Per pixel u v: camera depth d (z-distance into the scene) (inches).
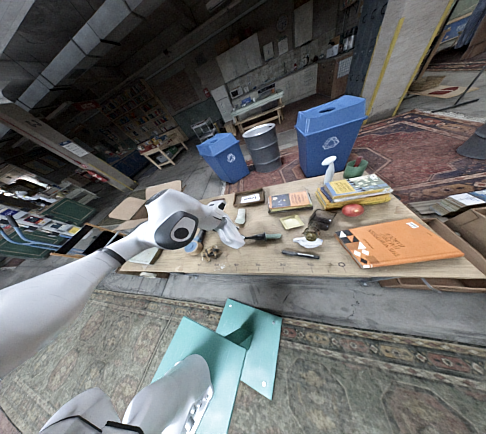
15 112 101.66
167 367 21.42
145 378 38.22
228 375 18.58
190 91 207.95
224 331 39.05
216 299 46.39
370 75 76.42
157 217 10.74
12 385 50.07
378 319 31.21
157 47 171.00
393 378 25.60
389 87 73.96
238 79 192.92
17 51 101.02
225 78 185.21
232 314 41.26
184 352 21.99
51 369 49.19
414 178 51.83
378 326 30.51
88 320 58.34
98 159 143.65
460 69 96.98
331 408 25.66
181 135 257.15
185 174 144.09
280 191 32.90
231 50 163.04
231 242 14.57
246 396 30.04
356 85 114.76
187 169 153.29
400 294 32.70
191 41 165.31
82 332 55.31
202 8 145.22
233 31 157.17
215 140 79.95
